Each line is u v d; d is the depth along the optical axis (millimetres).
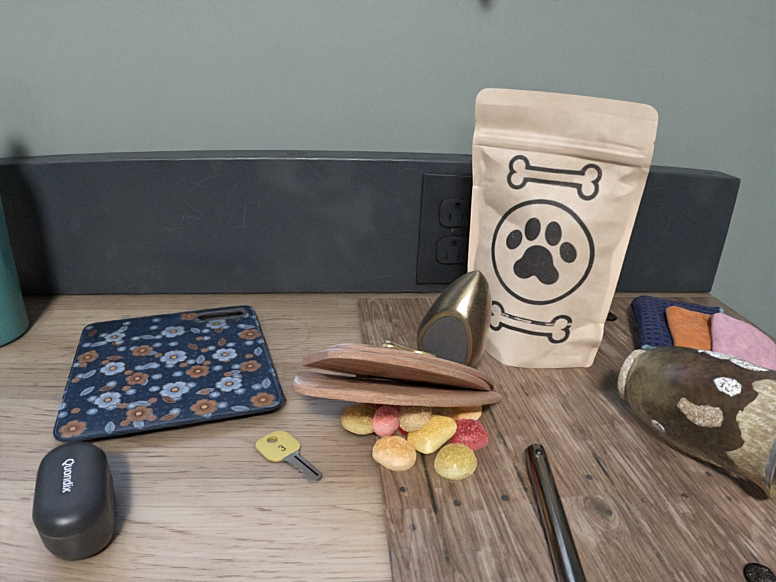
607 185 359
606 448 325
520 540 257
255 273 517
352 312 498
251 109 492
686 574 234
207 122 492
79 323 452
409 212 507
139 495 274
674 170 531
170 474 291
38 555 228
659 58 507
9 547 230
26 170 447
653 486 293
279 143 509
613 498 284
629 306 532
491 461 312
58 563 226
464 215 506
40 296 500
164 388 351
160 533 251
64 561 228
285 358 416
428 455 315
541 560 245
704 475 300
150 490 278
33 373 374
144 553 239
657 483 295
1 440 301
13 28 429
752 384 274
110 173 459
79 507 224
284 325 468
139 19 444
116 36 447
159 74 468
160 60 462
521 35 487
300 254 514
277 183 482
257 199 486
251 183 479
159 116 484
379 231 512
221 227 493
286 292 530
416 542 255
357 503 280
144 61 461
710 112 536
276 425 339
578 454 319
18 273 488
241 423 338
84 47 447
